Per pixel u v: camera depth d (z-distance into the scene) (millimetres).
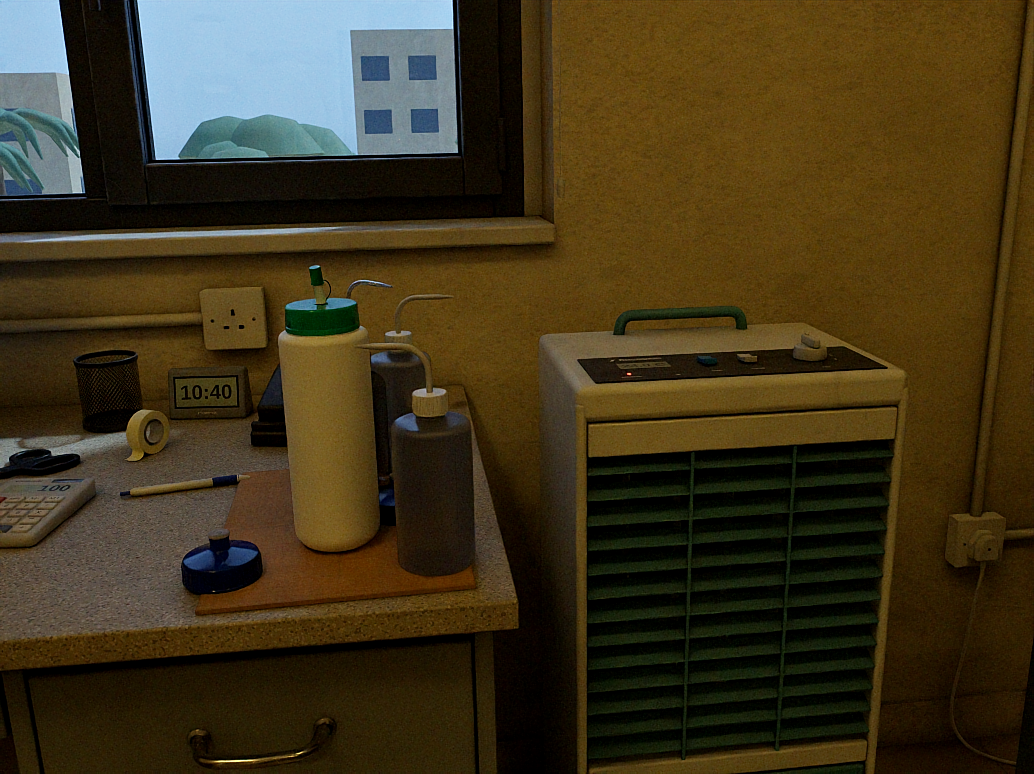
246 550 843
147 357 1423
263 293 1415
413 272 1440
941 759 1729
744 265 1502
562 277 1471
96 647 765
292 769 850
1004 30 1457
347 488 863
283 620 779
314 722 840
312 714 838
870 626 1198
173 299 1406
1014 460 1655
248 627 777
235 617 783
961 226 1531
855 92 1453
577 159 1427
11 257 1339
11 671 793
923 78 1461
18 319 1386
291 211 1511
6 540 921
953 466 1643
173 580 850
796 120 1453
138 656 771
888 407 1103
